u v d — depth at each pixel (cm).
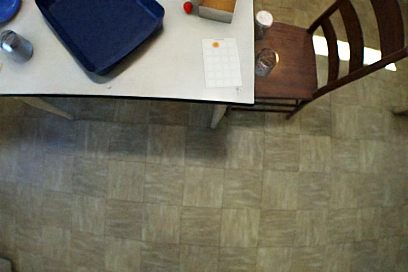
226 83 64.4
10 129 137.9
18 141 137.0
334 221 133.5
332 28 84.4
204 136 139.2
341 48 148.8
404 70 148.4
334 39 83.7
